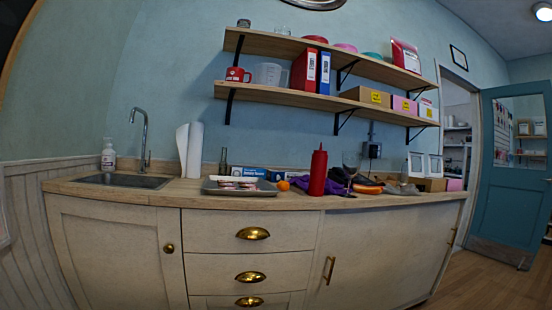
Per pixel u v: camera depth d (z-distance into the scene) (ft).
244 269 2.068
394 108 3.474
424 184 3.055
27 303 0.673
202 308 1.958
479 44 5.936
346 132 4.111
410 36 4.581
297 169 3.805
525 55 5.396
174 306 1.871
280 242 2.153
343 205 2.283
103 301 1.642
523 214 3.796
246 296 2.089
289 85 3.767
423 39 4.737
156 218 1.823
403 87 4.312
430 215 2.921
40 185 1.425
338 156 4.089
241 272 2.061
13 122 0.960
